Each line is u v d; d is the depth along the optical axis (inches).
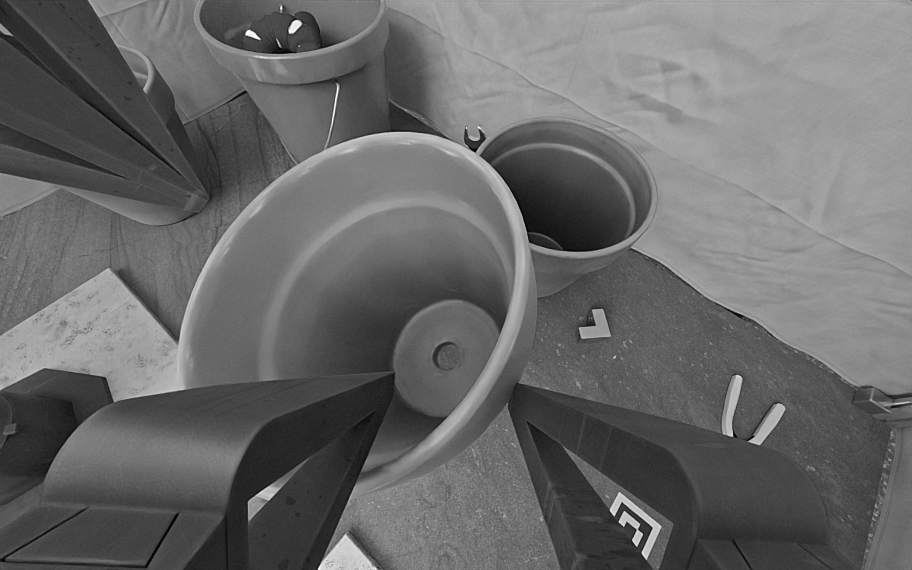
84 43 3.52
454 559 16.74
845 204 15.51
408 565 16.55
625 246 15.40
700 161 18.28
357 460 3.33
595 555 2.71
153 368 19.62
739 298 22.56
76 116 3.41
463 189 5.68
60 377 18.84
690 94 16.46
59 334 20.26
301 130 20.91
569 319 22.83
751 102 15.20
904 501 17.94
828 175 15.35
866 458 19.72
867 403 20.46
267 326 6.39
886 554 16.99
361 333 8.36
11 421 15.19
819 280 18.76
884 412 20.15
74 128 3.39
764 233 18.79
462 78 24.76
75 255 23.31
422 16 23.55
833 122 14.14
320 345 7.25
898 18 11.38
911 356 18.41
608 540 2.83
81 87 3.60
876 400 20.20
